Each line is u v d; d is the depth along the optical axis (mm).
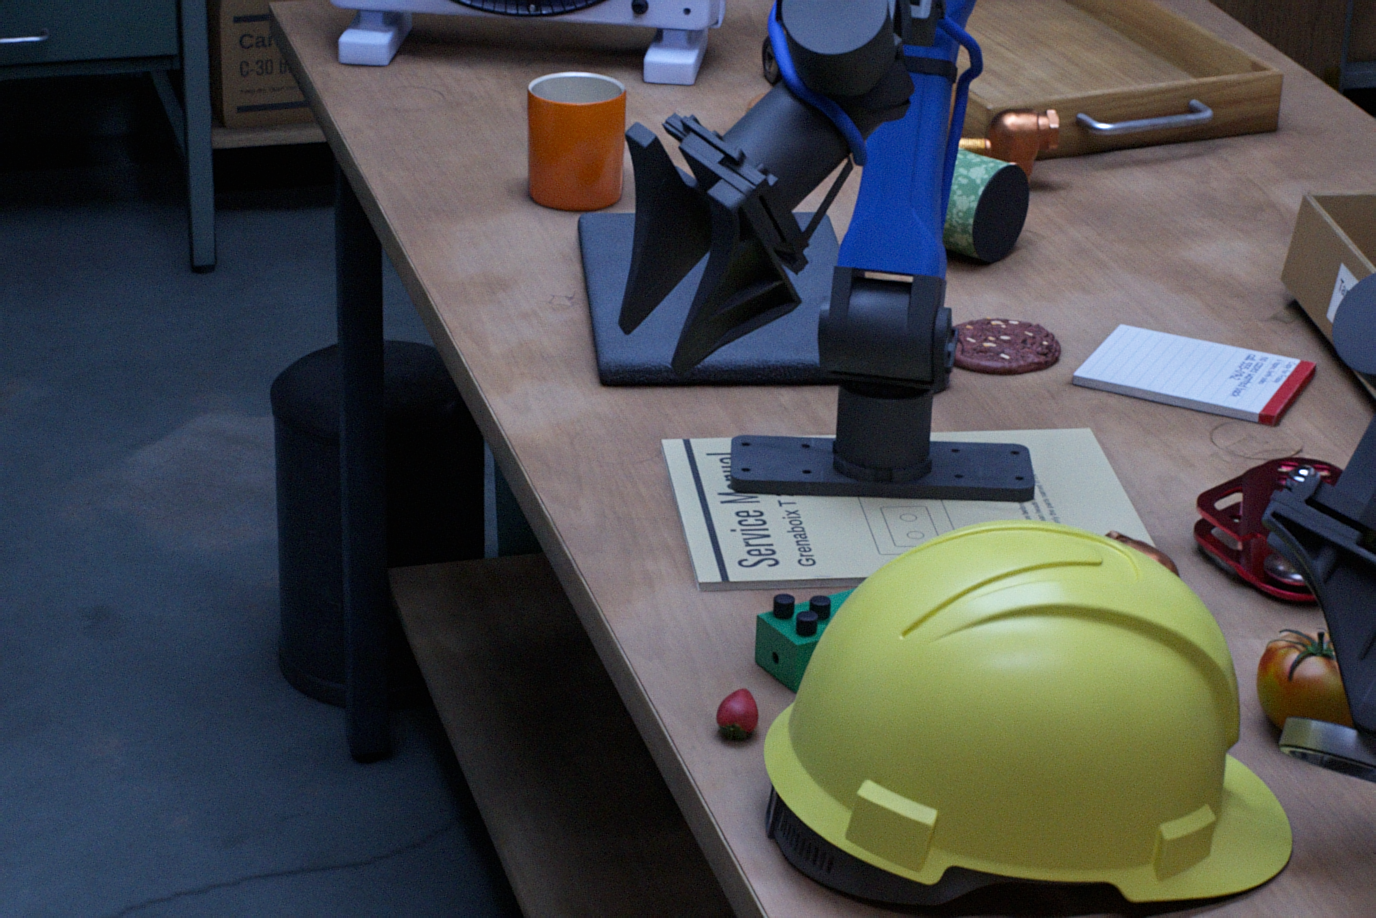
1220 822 1716
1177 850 1661
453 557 3412
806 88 1760
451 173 2650
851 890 1672
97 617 3621
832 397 2260
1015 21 3040
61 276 4535
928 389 2093
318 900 3111
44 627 3596
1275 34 4897
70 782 3297
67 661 3527
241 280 4539
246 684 3492
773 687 1881
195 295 4484
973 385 2286
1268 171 2707
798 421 2222
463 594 3248
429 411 3331
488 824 2868
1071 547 1674
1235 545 2066
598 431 2198
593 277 2400
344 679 3438
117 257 4605
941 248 2055
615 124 2560
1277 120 2796
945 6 1815
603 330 2308
